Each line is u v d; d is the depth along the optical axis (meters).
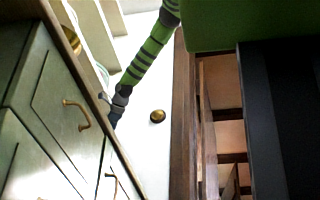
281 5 0.963
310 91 0.925
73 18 1.439
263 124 0.889
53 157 0.828
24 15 0.836
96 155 1.076
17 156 0.689
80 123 0.980
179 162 1.748
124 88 1.604
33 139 0.754
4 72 0.744
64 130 0.886
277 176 0.803
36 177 0.746
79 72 0.973
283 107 0.909
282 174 0.802
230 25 1.018
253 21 1.004
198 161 3.036
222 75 3.049
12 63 0.756
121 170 1.267
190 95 2.034
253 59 1.021
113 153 1.204
